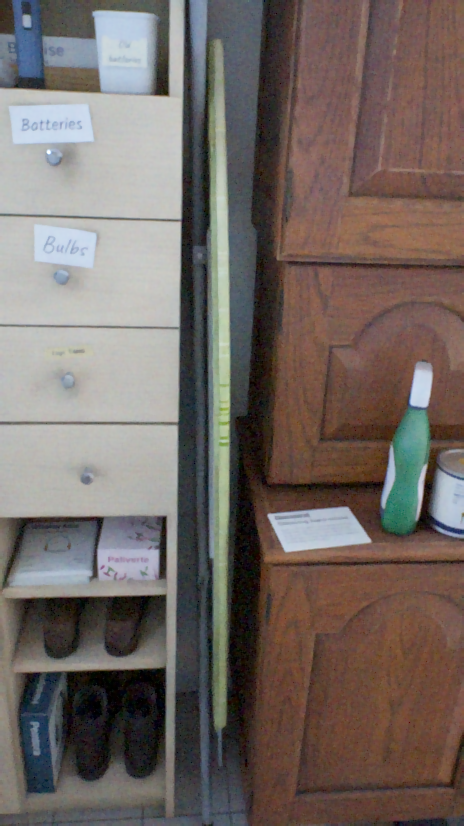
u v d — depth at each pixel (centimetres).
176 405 107.2
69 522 141.3
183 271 136.3
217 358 100.3
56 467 110.0
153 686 153.1
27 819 150.7
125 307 99.8
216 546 114.1
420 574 110.9
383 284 107.0
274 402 114.4
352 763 129.5
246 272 137.6
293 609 111.7
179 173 92.5
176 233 95.9
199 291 107.8
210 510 123.2
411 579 111.2
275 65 105.2
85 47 101.3
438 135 92.6
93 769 149.2
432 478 123.5
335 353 112.5
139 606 141.7
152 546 126.0
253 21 118.8
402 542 108.7
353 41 86.6
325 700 122.1
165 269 97.9
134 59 89.1
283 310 107.5
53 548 132.9
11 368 102.2
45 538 135.7
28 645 136.2
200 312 109.3
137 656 134.9
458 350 113.9
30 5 89.6
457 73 89.5
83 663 132.5
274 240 102.8
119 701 168.8
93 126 89.1
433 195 97.1
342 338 110.3
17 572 125.7
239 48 120.3
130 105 88.4
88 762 147.8
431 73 89.3
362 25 86.1
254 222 126.9
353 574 109.7
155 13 115.9
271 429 116.2
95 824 150.3
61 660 133.0
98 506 113.8
